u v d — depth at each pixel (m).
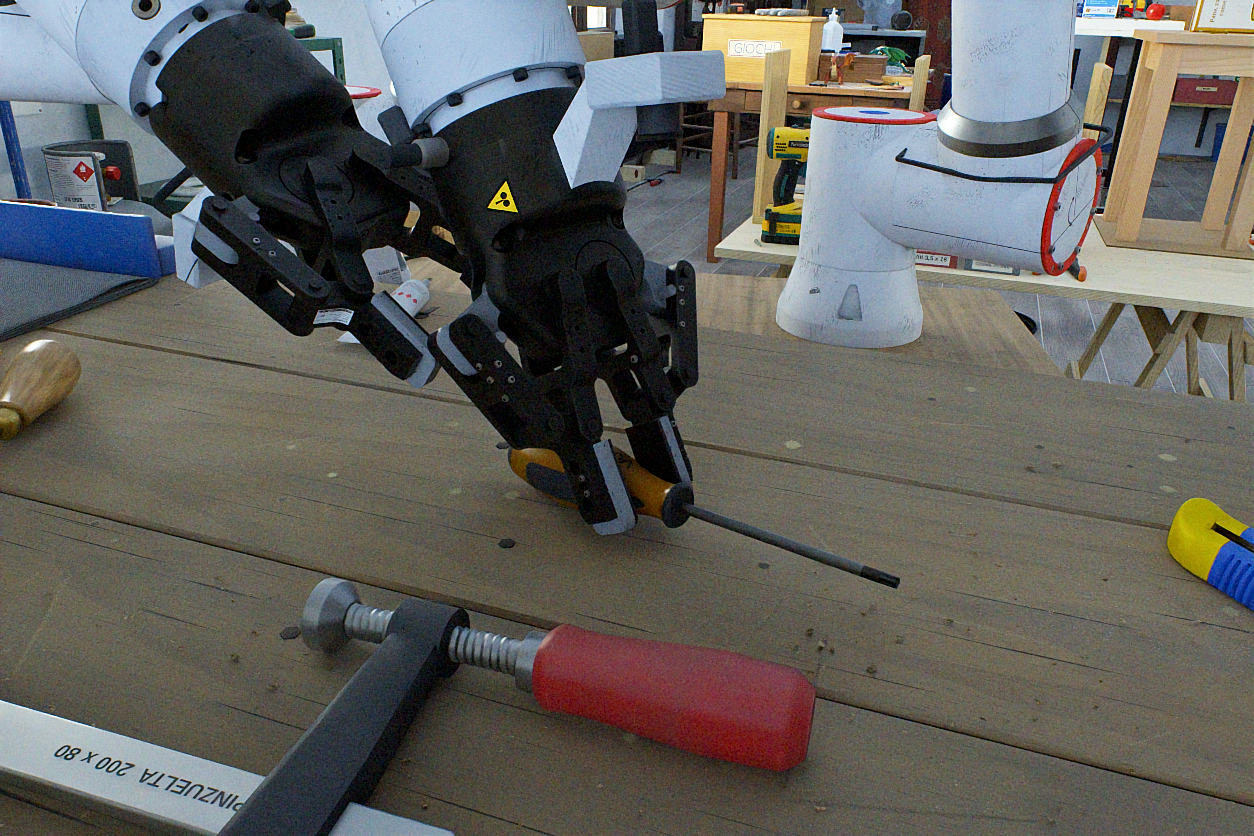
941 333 0.971
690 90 0.320
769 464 0.471
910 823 0.268
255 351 0.596
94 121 2.302
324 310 0.372
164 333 0.622
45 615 0.344
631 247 0.411
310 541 0.395
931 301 1.074
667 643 0.298
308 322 0.374
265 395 0.533
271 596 0.359
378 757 0.267
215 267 0.376
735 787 0.278
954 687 0.321
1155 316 1.967
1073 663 0.335
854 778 0.283
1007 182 0.774
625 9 0.319
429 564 0.381
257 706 0.304
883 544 0.404
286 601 0.356
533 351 0.382
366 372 0.568
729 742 0.277
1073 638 0.348
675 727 0.281
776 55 2.114
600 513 0.379
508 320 0.382
